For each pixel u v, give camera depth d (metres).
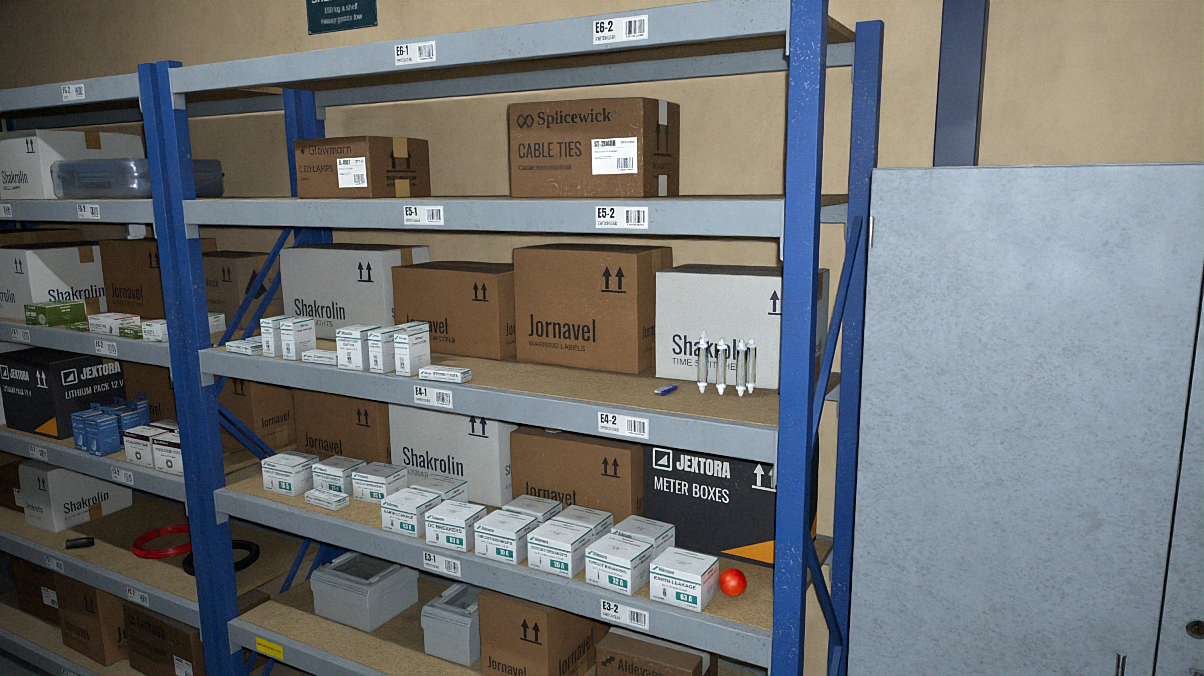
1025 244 1.221
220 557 2.325
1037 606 1.299
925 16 1.749
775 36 1.625
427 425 2.213
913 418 1.344
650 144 1.671
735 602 1.644
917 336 1.319
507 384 1.792
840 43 1.719
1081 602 1.267
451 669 2.116
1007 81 1.695
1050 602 1.289
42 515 3.002
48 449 2.698
